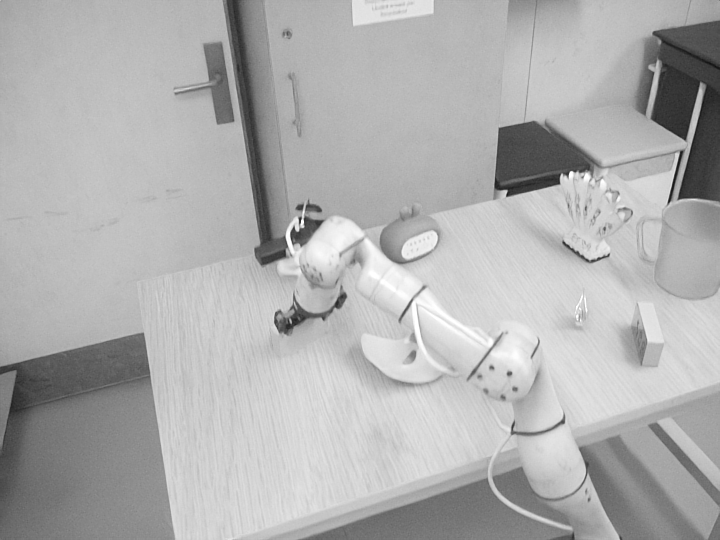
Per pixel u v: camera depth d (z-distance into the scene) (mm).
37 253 2058
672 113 2466
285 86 1661
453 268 1613
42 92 1818
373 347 1389
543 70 2425
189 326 1491
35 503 2049
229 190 2145
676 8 2460
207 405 1308
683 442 1847
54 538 1954
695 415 2203
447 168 1942
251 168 2128
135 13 1785
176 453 1222
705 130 2339
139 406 2337
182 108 1959
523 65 2389
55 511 2024
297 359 1396
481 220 1768
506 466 1242
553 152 2276
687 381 1303
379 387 1325
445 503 1989
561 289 1535
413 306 1030
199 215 2160
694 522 1907
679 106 2429
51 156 1916
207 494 1151
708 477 1758
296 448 1219
